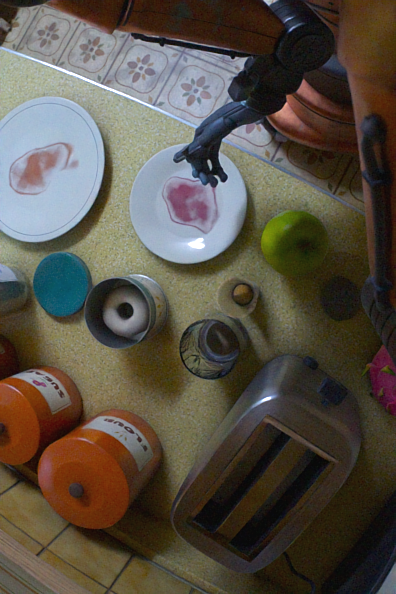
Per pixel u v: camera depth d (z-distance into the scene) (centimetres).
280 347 75.3
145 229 77.7
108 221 80.8
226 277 76.6
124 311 79.3
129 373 81.8
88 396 84.0
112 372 82.5
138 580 68.4
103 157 78.1
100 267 81.7
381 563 59.3
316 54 49.5
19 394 70.6
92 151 79.1
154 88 170.3
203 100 166.3
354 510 73.9
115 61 173.2
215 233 75.6
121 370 82.1
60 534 70.5
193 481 60.2
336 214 71.8
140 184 77.2
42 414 72.0
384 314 33.0
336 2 54.4
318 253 65.5
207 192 75.8
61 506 69.0
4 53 84.0
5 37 184.7
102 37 173.9
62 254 81.6
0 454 72.3
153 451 77.6
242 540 61.9
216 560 60.3
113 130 79.5
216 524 62.4
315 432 56.0
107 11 40.5
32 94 82.9
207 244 75.7
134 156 78.9
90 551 69.8
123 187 79.7
